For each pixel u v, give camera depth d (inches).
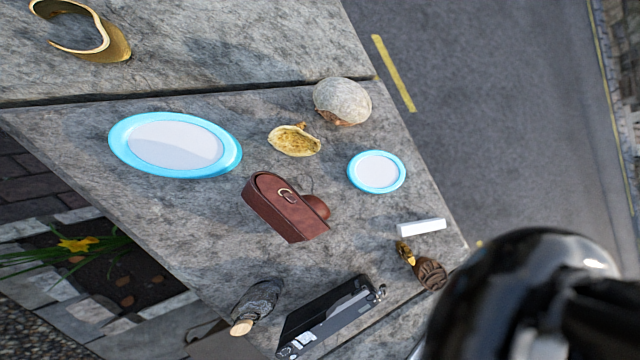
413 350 15.01
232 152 9.36
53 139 7.52
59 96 7.80
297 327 9.71
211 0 9.41
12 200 26.96
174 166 8.59
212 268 9.72
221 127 9.74
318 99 9.63
